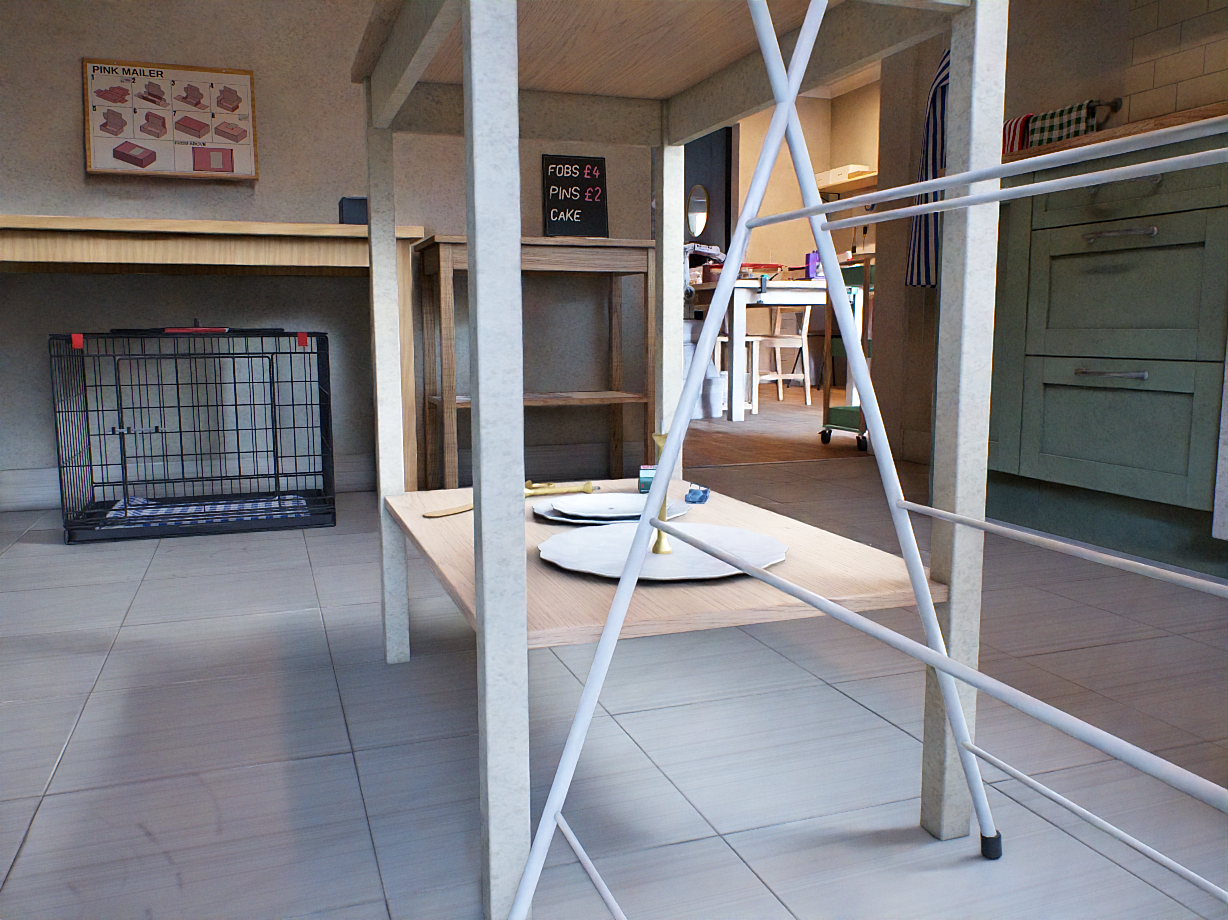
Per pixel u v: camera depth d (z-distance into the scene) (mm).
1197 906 873
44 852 973
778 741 1224
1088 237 2090
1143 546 2126
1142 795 1079
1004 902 880
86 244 2276
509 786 820
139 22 2757
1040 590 1915
